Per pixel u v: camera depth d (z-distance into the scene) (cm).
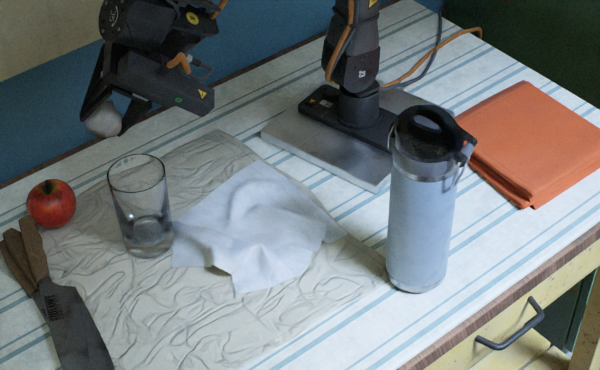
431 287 118.4
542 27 167.9
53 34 131.2
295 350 112.9
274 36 160.9
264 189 133.7
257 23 156.5
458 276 121.5
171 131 144.6
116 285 120.9
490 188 134.0
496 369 179.5
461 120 141.1
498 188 132.9
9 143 136.1
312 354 112.4
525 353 182.3
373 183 132.6
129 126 121.9
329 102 145.1
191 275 122.2
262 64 159.9
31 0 125.8
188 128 145.1
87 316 116.0
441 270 117.4
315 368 110.9
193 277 121.9
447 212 110.2
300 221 126.5
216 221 129.0
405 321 116.0
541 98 145.3
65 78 136.7
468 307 117.6
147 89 108.9
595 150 135.1
